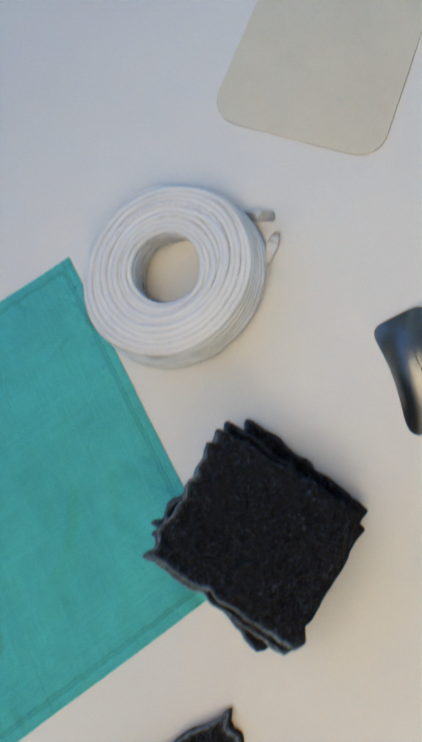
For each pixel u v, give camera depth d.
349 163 0.901
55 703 0.717
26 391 0.833
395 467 0.768
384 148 0.904
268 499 0.661
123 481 0.788
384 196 0.881
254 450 0.680
